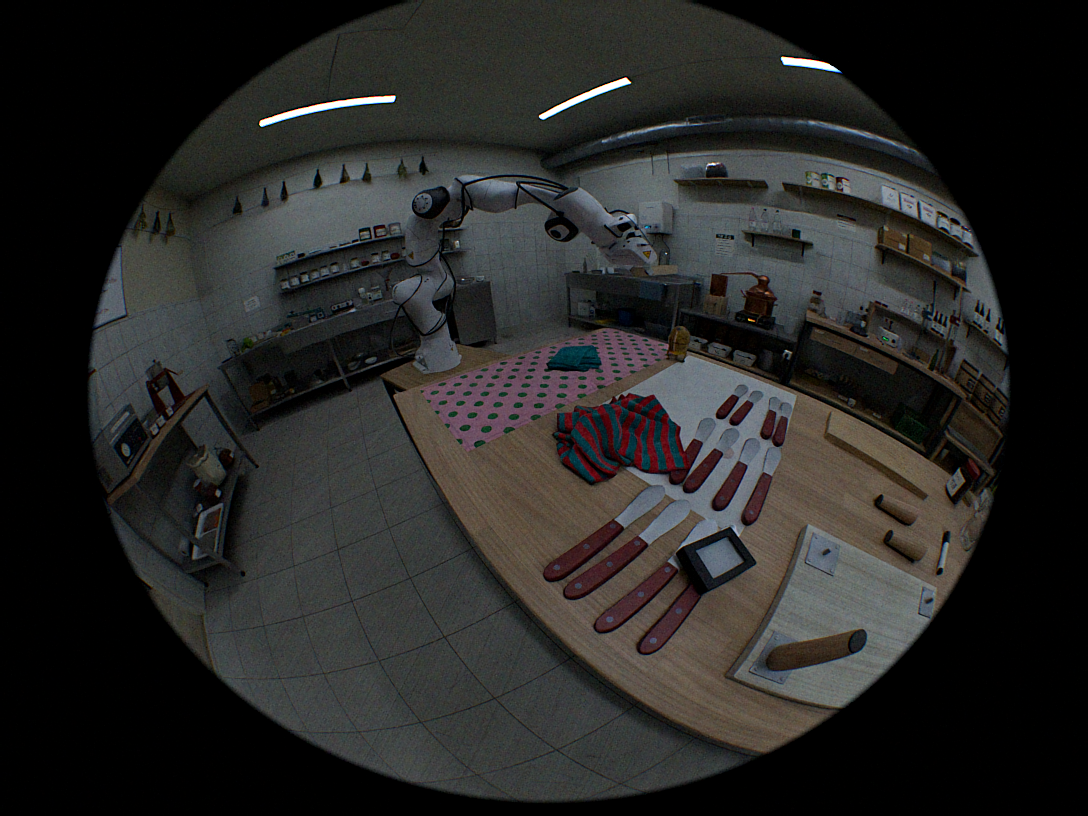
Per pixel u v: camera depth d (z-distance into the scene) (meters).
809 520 0.228
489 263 3.339
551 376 0.651
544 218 3.459
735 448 0.384
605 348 0.806
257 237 1.311
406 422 0.504
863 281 1.114
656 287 2.375
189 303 0.880
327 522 1.024
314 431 1.772
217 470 0.825
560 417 0.458
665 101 1.130
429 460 0.406
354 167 1.601
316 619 0.514
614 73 0.799
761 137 1.035
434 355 0.907
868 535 0.156
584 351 0.700
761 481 0.300
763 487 0.290
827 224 1.144
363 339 2.747
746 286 2.173
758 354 2.380
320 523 1.007
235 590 0.400
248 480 1.160
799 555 0.179
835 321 1.403
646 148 2.030
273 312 1.853
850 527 0.185
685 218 2.295
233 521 0.799
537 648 0.592
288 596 0.556
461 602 0.759
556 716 0.314
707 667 0.109
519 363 0.733
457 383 0.645
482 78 0.853
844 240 1.087
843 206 0.893
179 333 0.769
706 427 0.435
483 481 0.366
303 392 2.034
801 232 1.410
